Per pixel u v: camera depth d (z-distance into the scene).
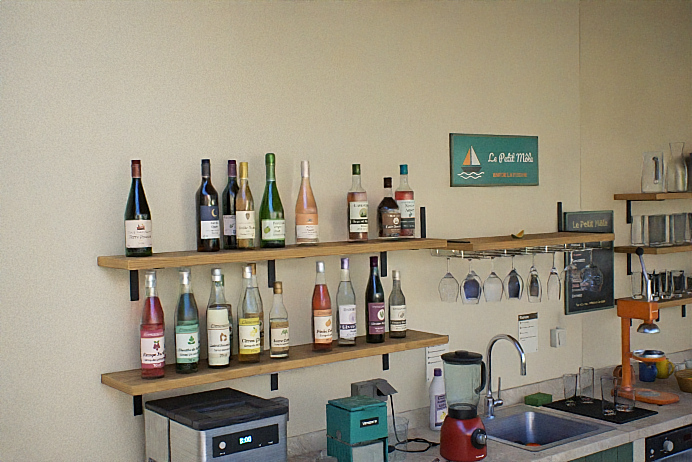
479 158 3.745
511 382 3.921
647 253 4.200
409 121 3.521
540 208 4.015
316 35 3.236
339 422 2.888
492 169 3.794
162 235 2.880
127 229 2.667
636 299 3.991
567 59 4.106
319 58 3.247
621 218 4.386
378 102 3.422
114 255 2.772
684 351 4.709
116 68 2.773
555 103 4.062
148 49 2.837
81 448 2.731
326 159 3.276
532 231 3.985
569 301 4.129
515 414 3.721
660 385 4.217
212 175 2.987
